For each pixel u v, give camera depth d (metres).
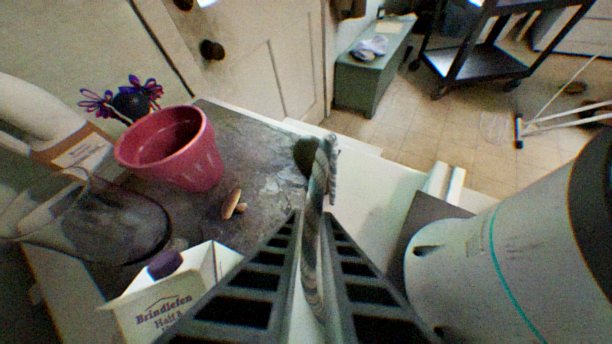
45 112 0.288
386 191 0.328
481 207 0.293
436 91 1.611
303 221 0.087
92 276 0.298
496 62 1.603
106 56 0.441
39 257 0.332
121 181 0.403
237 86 0.812
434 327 0.179
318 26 1.125
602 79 1.601
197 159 0.290
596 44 1.701
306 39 1.100
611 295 0.065
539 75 1.728
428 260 0.191
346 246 0.063
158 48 0.518
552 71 1.740
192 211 0.347
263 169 0.386
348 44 1.573
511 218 0.112
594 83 1.584
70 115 0.314
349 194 0.333
